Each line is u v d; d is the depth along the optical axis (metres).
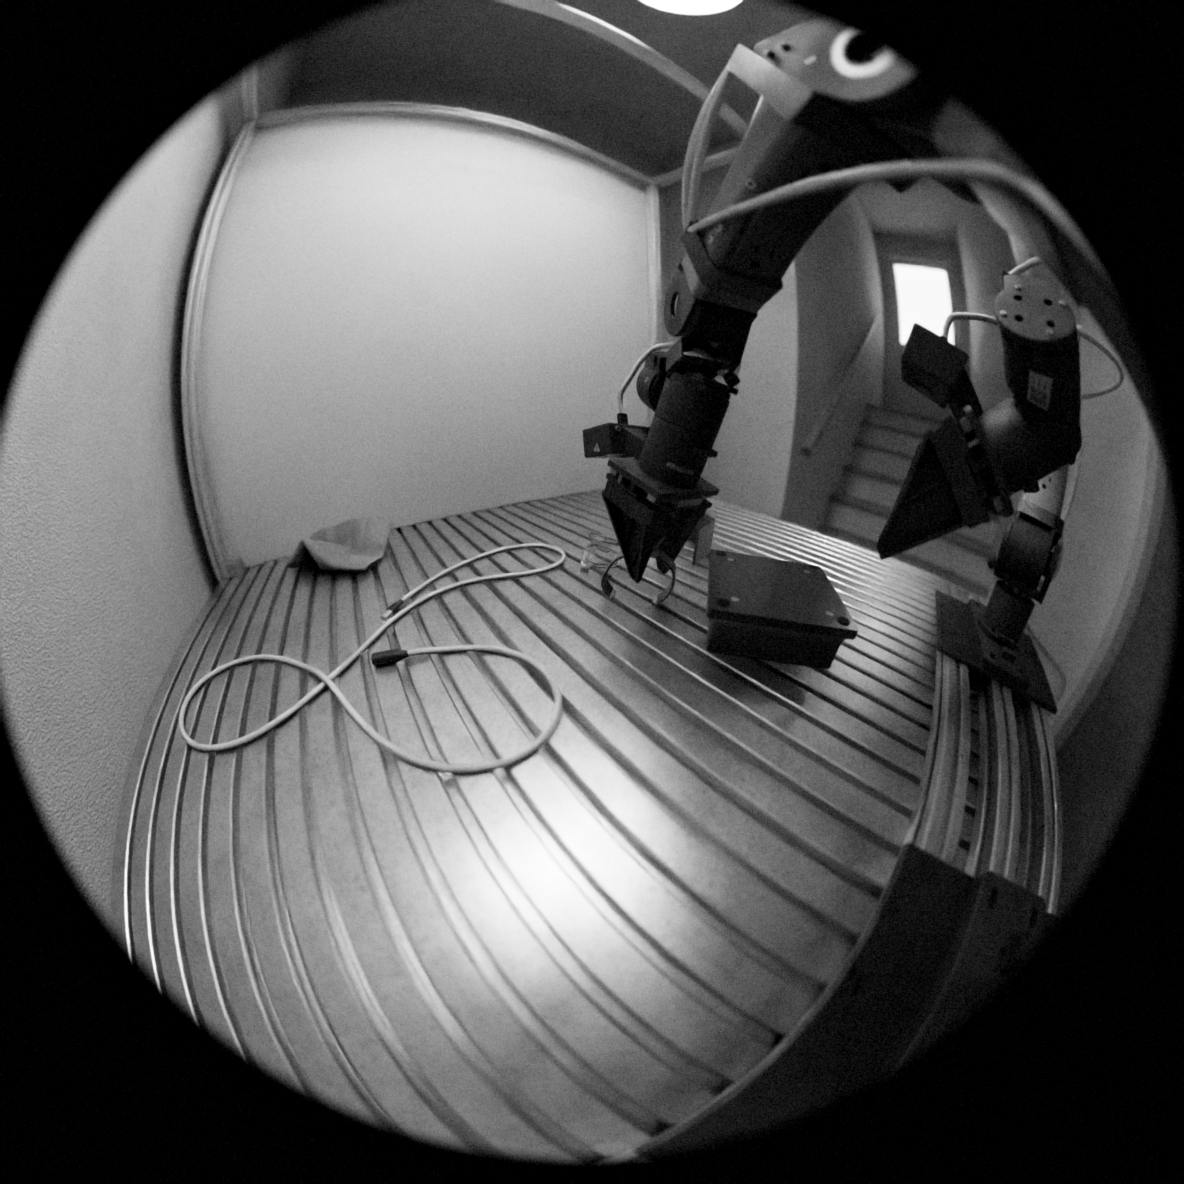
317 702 0.217
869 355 1.764
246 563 0.448
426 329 0.522
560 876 0.126
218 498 0.378
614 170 0.531
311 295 0.356
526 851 0.139
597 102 0.454
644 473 0.307
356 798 0.160
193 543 0.356
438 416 0.609
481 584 0.420
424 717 0.237
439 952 0.078
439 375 0.577
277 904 0.068
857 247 1.250
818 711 0.218
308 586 0.400
